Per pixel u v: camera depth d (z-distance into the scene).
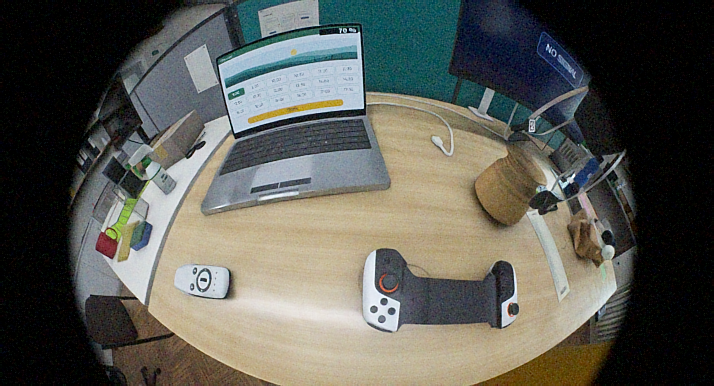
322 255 0.219
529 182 0.154
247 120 0.325
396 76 0.446
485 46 0.136
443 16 0.197
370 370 0.152
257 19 0.216
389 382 0.144
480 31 0.112
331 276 0.206
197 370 0.600
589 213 0.242
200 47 0.226
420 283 0.180
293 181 0.259
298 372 0.151
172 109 0.426
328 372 0.152
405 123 0.373
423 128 0.364
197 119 0.457
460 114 0.428
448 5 0.152
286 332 0.174
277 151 0.304
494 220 0.237
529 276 0.185
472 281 0.175
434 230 0.231
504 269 0.166
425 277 0.182
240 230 0.240
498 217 0.212
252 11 0.179
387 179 0.255
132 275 0.200
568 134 0.186
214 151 0.402
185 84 0.345
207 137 0.454
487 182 0.215
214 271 0.188
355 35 0.214
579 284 0.151
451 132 0.353
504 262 0.170
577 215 0.201
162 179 0.281
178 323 0.163
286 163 0.282
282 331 0.174
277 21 0.243
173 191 0.324
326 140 0.310
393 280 0.161
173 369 0.547
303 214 0.249
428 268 0.206
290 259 0.217
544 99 0.161
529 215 0.240
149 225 0.256
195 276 0.182
